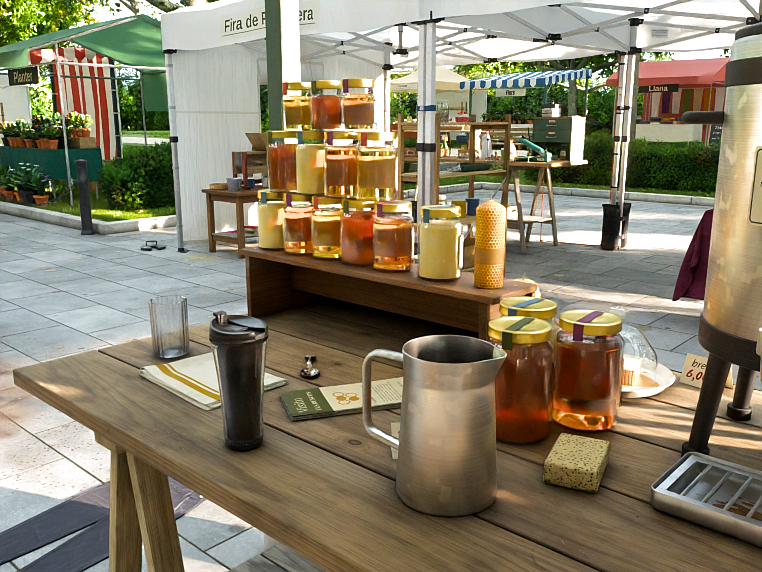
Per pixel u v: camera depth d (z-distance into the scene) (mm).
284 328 1454
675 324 4435
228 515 2290
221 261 6425
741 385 995
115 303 4948
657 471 861
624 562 684
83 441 2818
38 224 8713
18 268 6121
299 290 1615
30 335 4210
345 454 905
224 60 6967
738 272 808
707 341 865
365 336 1400
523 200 11335
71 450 2741
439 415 742
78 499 2376
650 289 5355
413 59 8346
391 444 820
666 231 8159
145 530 1096
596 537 725
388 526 744
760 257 780
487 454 766
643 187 11936
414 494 771
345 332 1427
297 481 837
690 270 4093
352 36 8073
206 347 1332
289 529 745
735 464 829
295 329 1447
